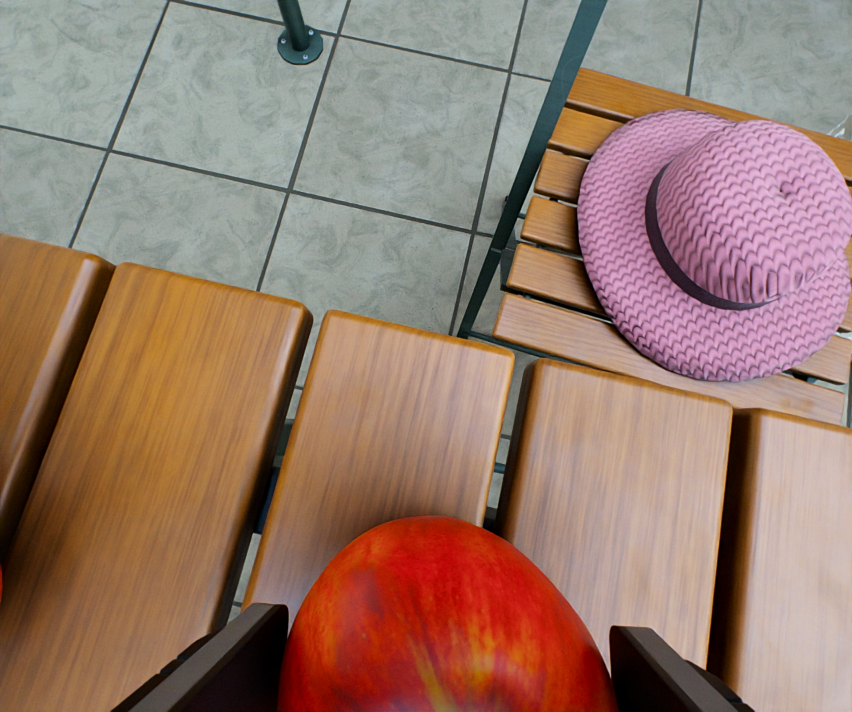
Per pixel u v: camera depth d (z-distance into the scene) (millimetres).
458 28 1005
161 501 116
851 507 119
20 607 111
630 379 125
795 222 322
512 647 61
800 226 321
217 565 114
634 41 1005
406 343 125
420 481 118
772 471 120
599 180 408
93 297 131
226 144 944
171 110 956
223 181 928
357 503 117
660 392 124
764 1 1030
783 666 112
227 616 123
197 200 919
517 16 1013
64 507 116
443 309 885
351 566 75
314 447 120
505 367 124
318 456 119
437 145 951
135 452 119
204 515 116
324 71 981
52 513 116
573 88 451
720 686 63
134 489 117
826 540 117
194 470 118
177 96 962
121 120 951
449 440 120
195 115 955
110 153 935
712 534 117
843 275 395
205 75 972
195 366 123
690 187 340
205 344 124
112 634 111
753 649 112
